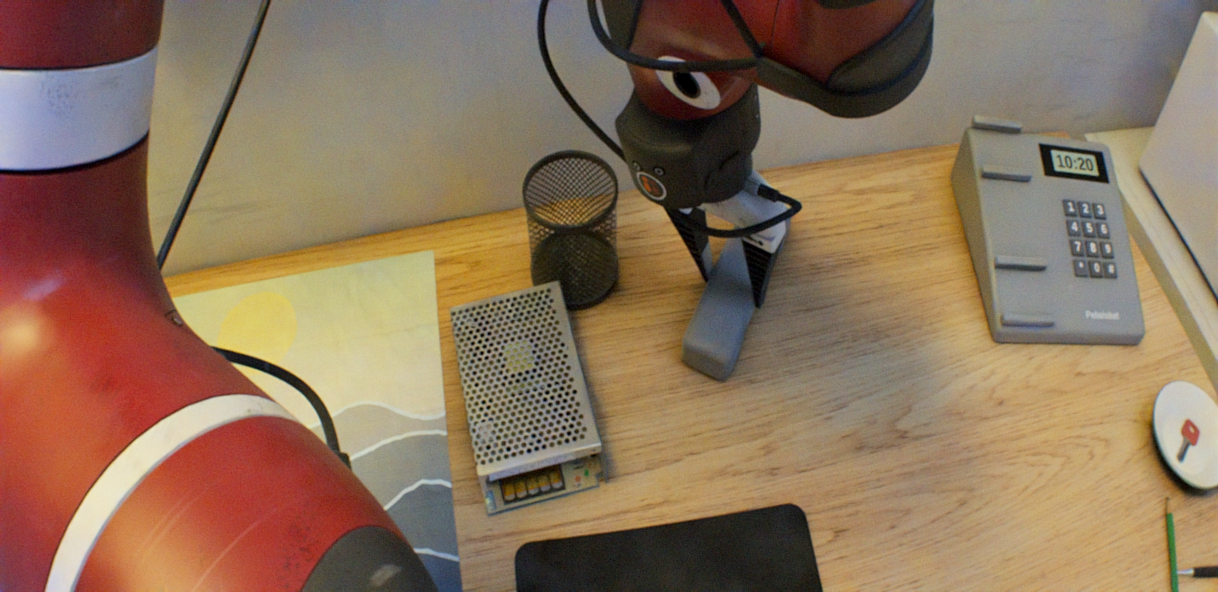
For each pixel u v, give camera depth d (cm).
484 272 75.3
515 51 67.9
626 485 63.1
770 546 59.6
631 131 51.4
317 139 69.2
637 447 65.1
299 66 63.5
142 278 26.4
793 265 75.9
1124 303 69.9
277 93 64.7
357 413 66.4
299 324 71.7
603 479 63.4
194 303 72.9
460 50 66.5
